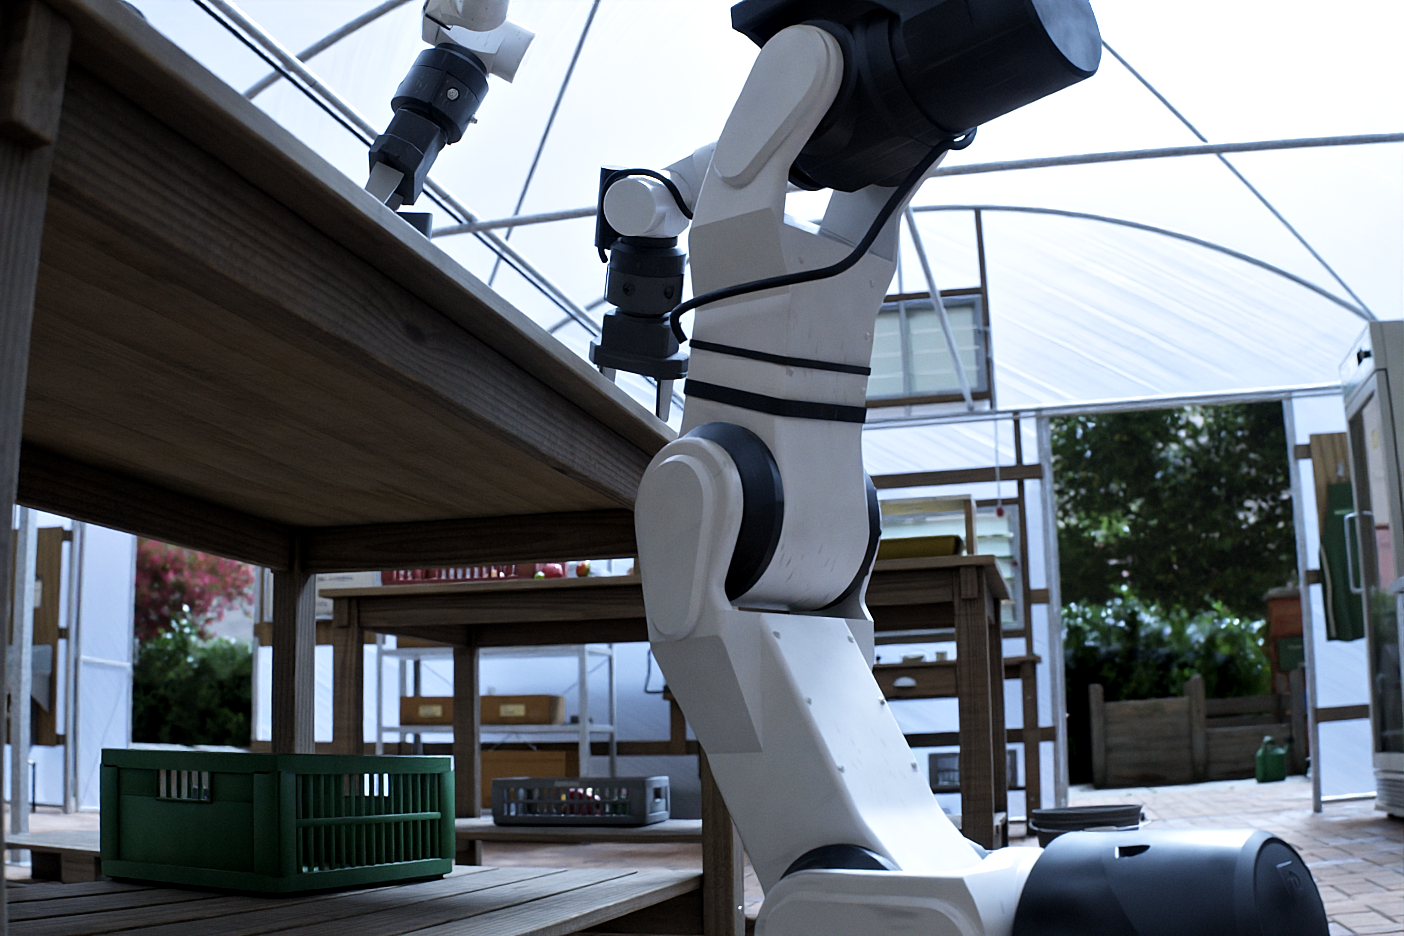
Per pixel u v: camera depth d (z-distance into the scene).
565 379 1.351
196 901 1.445
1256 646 13.112
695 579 1.049
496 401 1.237
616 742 6.854
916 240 4.493
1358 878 3.269
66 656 7.888
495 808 3.441
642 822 3.372
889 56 1.030
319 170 0.868
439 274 1.048
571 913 1.439
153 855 1.583
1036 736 5.964
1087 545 18.937
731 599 1.084
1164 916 0.769
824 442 1.109
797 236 1.087
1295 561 18.086
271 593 7.500
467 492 1.912
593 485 1.511
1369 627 5.331
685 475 1.070
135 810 1.604
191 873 1.553
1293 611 12.349
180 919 1.279
